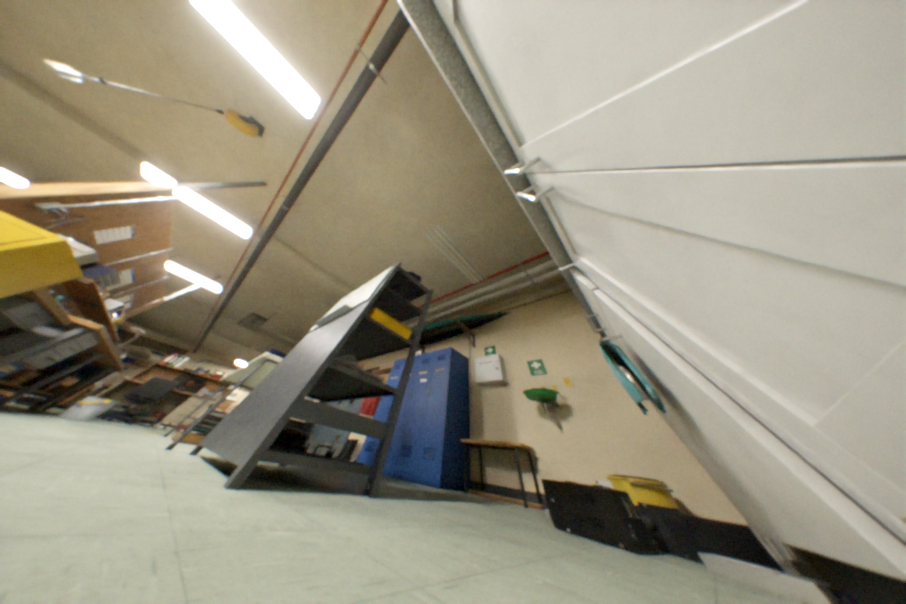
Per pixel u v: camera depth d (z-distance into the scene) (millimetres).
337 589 201
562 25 162
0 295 967
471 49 335
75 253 1105
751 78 87
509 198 2415
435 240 2602
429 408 2239
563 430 1727
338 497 622
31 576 154
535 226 609
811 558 606
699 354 292
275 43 1729
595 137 197
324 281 3785
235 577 192
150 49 1861
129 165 2559
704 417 389
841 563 445
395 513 549
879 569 195
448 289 3755
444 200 2536
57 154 2770
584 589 297
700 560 595
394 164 2306
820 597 413
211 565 203
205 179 2754
